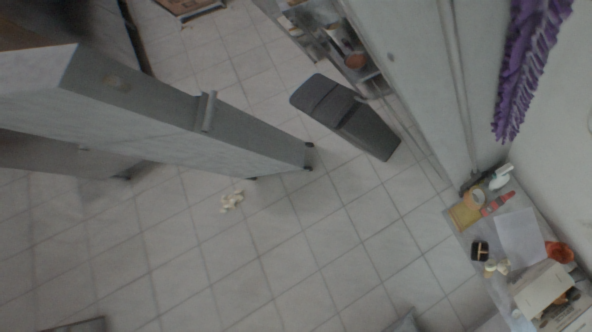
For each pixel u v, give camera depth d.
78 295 1.473
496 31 0.226
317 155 1.812
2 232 1.590
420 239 1.617
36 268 1.520
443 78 0.242
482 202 0.799
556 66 0.340
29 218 1.623
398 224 1.648
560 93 0.366
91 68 0.780
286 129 1.882
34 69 0.725
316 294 1.495
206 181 1.730
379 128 1.506
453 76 0.212
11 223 1.610
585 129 0.330
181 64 2.080
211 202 1.679
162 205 1.667
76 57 0.753
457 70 0.202
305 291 1.500
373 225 1.643
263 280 1.517
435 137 0.351
